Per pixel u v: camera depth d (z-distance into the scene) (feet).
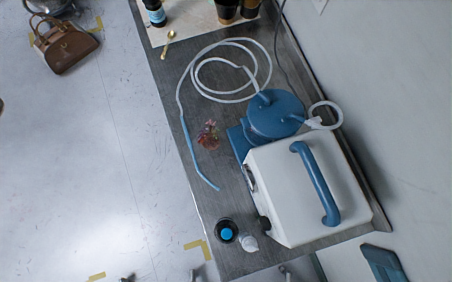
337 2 1.849
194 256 4.881
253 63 2.733
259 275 4.783
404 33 1.425
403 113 1.623
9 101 5.744
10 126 5.595
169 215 5.077
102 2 6.380
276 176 1.679
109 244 4.958
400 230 2.055
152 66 2.742
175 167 5.315
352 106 2.099
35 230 5.043
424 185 1.660
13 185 5.271
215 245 2.285
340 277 3.774
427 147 1.538
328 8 1.966
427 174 1.606
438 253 1.747
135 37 6.113
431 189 1.617
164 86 2.681
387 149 1.876
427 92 1.414
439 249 1.726
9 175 5.324
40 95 5.770
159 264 4.855
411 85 1.496
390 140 1.815
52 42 5.287
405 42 1.438
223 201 2.379
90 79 5.851
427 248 1.832
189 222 5.038
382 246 2.391
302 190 1.654
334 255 3.698
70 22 5.508
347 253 3.226
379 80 1.721
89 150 5.433
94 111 5.654
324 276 4.480
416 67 1.426
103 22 6.232
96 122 5.589
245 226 2.321
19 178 5.305
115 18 6.256
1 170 5.353
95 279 4.806
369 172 2.187
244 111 2.599
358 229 2.301
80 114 5.641
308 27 2.319
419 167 1.648
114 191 5.210
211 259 4.862
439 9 1.208
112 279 4.802
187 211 5.091
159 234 4.990
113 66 5.926
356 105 2.045
